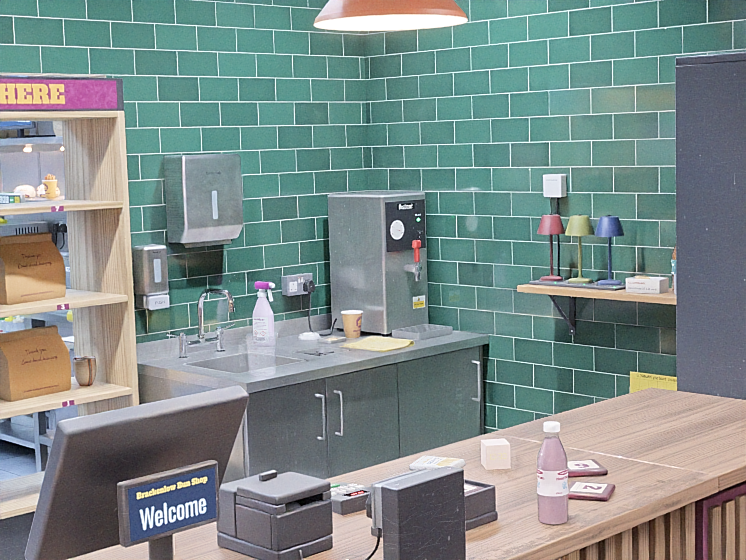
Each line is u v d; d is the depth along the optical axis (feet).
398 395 16.221
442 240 17.814
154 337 16.205
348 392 15.578
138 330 16.026
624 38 15.363
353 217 17.543
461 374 17.064
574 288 15.511
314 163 17.988
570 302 16.304
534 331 16.792
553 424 8.515
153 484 6.965
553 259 16.453
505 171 16.883
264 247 17.418
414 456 10.525
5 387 14.864
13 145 24.279
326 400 15.327
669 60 14.950
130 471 7.111
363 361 15.664
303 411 15.066
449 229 17.700
